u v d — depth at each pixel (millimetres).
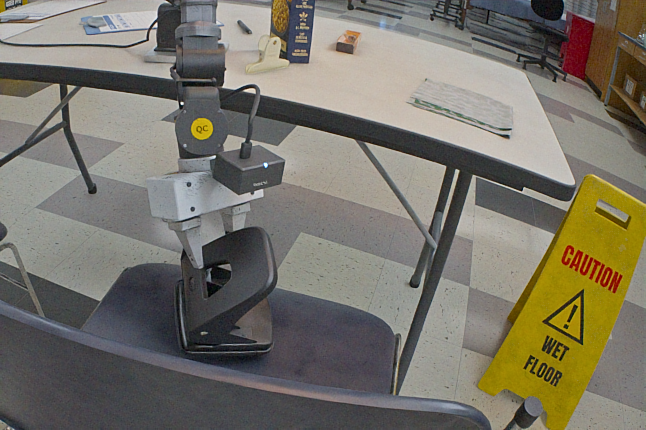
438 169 2270
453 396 1261
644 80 3677
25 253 1671
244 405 295
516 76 1067
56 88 2933
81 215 1849
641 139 3359
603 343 1022
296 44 871
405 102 777
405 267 1677
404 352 1077
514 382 1204
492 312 1517
